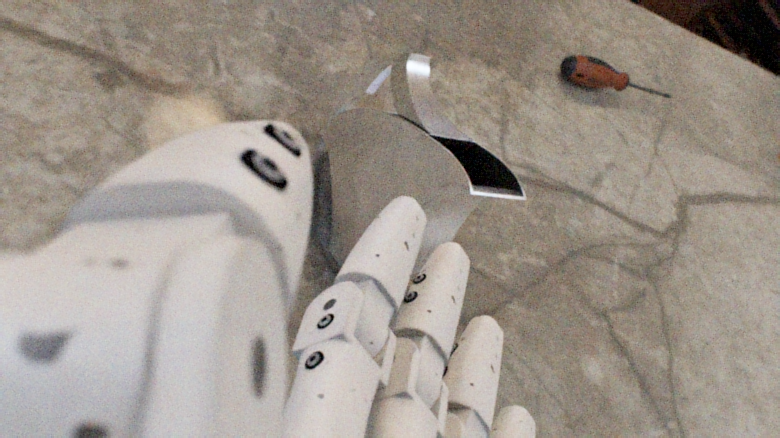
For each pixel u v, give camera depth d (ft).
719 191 1.822
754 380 1.337
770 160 2.166
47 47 0.981
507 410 0.488
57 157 0.873
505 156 1.404
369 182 0.891
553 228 1.325
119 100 0.985
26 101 0.904
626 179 1.603
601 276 1.303
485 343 0.470
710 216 1.700
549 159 1.485
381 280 0.372
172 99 1.038
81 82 0.971
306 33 1.328
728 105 2.302
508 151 1.422
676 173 1.760
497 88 1.572
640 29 2.349
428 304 0.426
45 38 0.989
